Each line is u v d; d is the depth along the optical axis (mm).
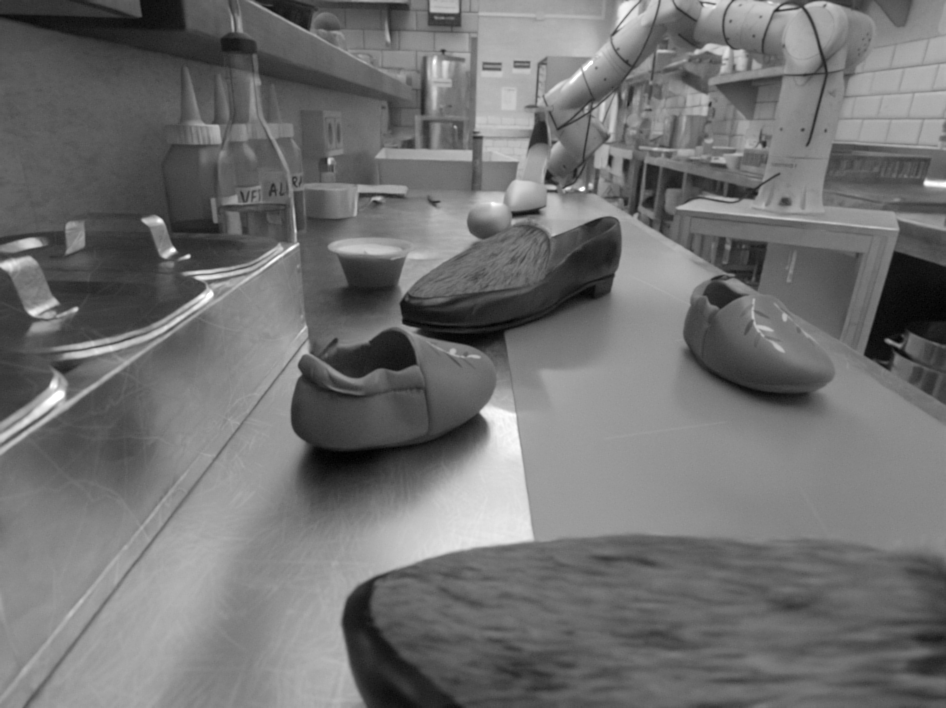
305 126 1060
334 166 1028
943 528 240
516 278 441
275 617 190
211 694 164
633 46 1552
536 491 256
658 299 546
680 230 1397
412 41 3410
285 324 380
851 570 123
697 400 346
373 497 251
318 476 265
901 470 281
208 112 687
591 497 253
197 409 259
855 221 1253
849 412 337
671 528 235
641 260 703
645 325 474
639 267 668
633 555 145
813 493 261
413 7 3347
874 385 374
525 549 159
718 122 4466
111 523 198
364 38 3407
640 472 273
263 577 206
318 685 168
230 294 291
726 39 1460
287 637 183
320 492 253
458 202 1165
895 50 2606
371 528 232
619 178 4878
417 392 282
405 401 280
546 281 462
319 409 265
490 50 8269
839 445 301
